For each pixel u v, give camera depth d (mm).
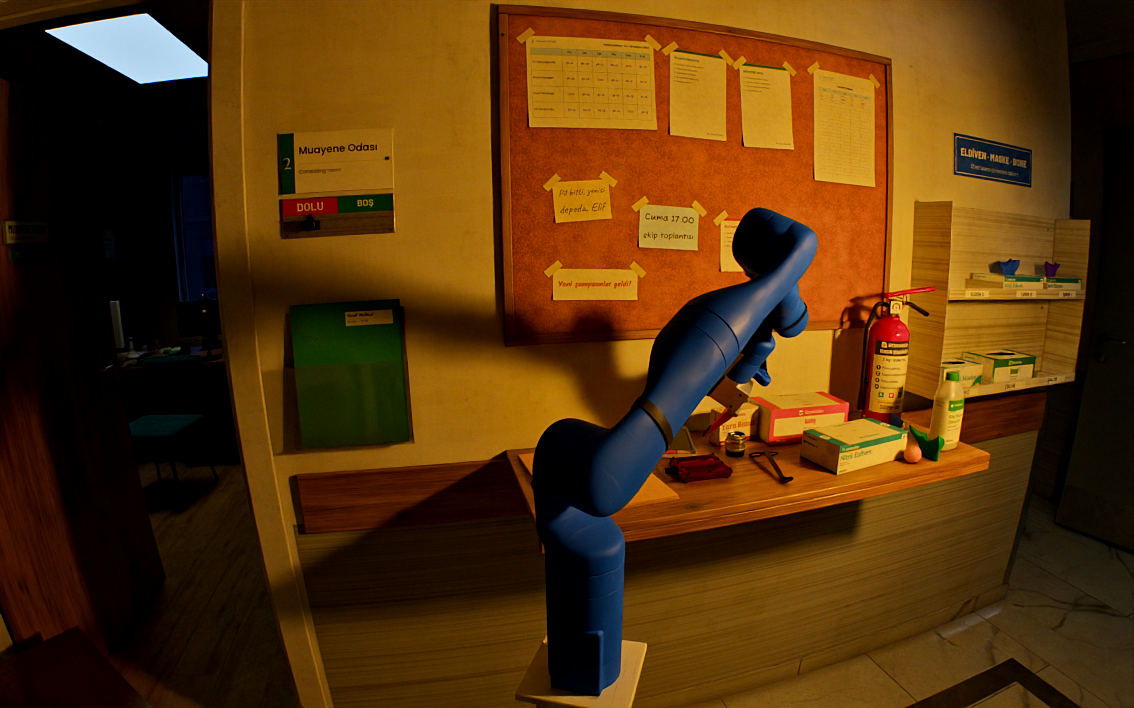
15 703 971
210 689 1669
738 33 1258
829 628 1750
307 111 1110
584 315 1328
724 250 1371
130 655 1772
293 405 1230
